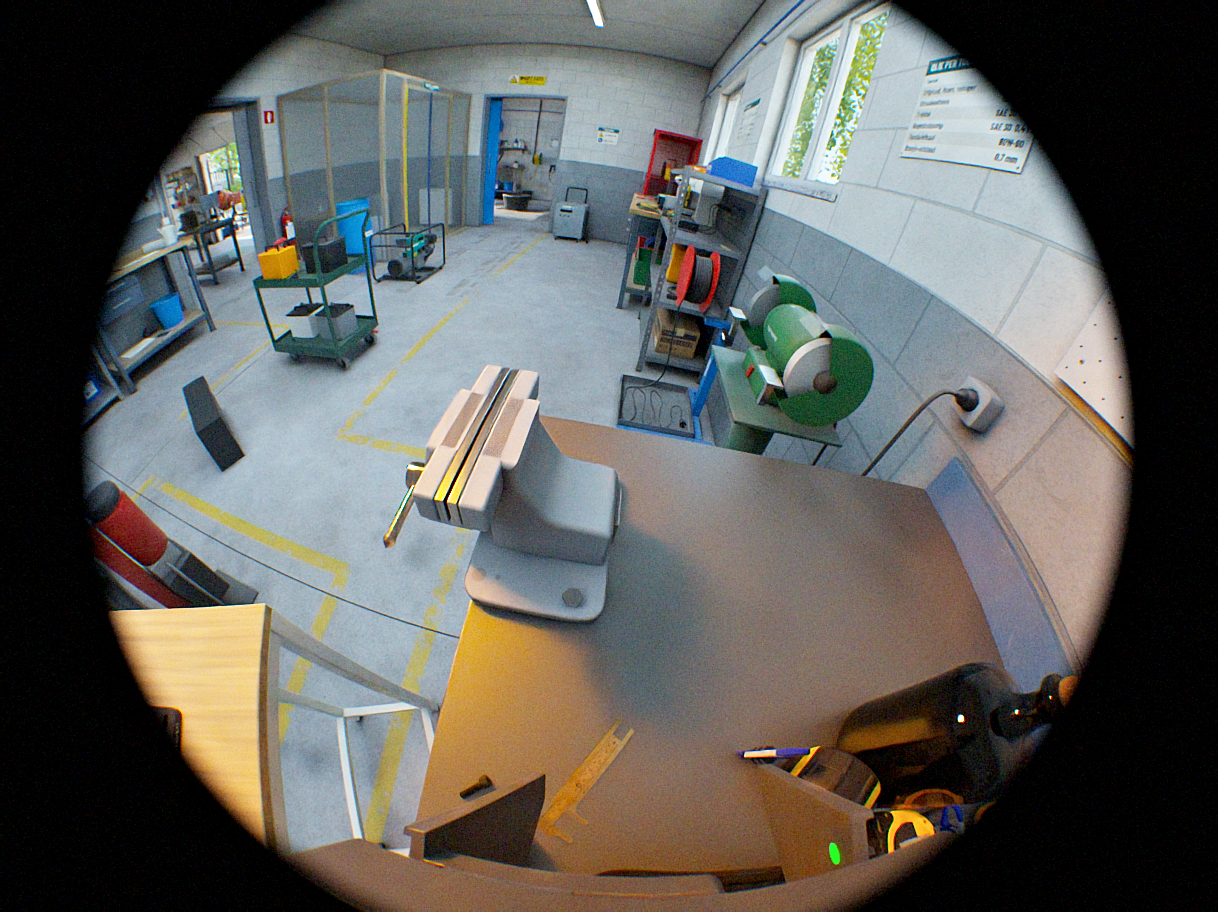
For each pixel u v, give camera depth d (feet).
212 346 6.158
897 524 1.475
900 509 1.561
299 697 1.650
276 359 6.146
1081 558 0.691
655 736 0.767
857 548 1.332
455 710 0.733
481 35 8.754
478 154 13.774
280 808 0.480
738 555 1.241
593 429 1.607
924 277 1.854
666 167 12.955
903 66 1.519
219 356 5.906
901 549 1.357
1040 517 0.948
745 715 0.822
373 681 1.576
